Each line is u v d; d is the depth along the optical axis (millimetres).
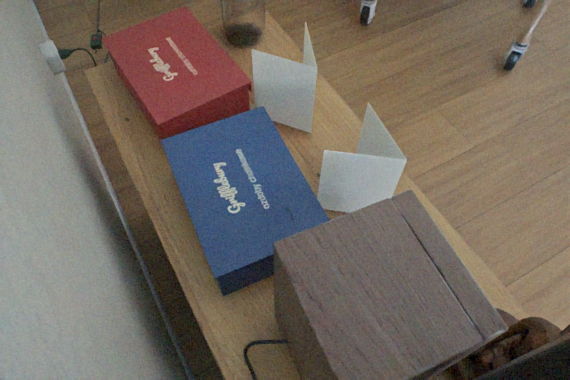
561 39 1695
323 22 1750
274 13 1780
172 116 697
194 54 772
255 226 593
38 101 682
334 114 807
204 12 1784
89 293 422
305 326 400
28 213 343
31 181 401
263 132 679
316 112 810
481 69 1609
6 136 387
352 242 413
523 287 1172
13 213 307
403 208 432
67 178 613
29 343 232
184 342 1098
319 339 366
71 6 1805
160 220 691
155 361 632
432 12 1782
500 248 1232
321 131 786
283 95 736
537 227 1267
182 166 646
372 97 1536
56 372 250
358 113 1497
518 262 1210
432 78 1585
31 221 341
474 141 1433
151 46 783
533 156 1401
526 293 1164
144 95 721
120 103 822
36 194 397
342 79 1583
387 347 362
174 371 799
